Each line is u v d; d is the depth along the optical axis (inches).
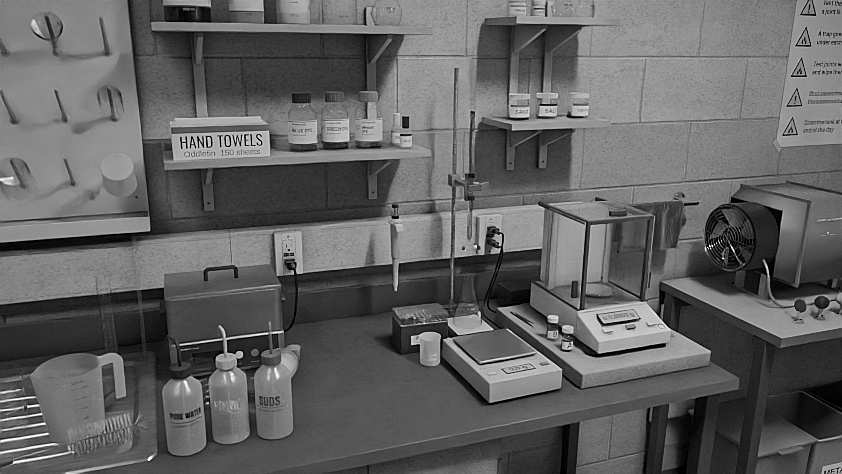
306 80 71.27
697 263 96.26
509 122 73.01
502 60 78.29
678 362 65.96
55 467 50.41
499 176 81.93
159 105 67.00
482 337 67.09
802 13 91.40
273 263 72.98
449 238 79.50
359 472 54.56
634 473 102.47
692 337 97.58
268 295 63.92
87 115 64.23
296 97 66.21
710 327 98.31
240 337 64.05
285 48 69.73
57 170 64.53
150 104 66.70
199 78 67.16
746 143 93.82
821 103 96.61
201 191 70.44
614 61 83.39
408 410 58.87
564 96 82.23
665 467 104.45
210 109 68.73
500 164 81.57
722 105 90.76
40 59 61.78
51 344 68.26
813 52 93.76
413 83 75.33
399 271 80.54
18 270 64.58
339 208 76.03
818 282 93.38
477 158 80.33
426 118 76.89
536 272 86.12
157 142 67.79
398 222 72.04
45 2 60.81
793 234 83.42
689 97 88.59
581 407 59.62
